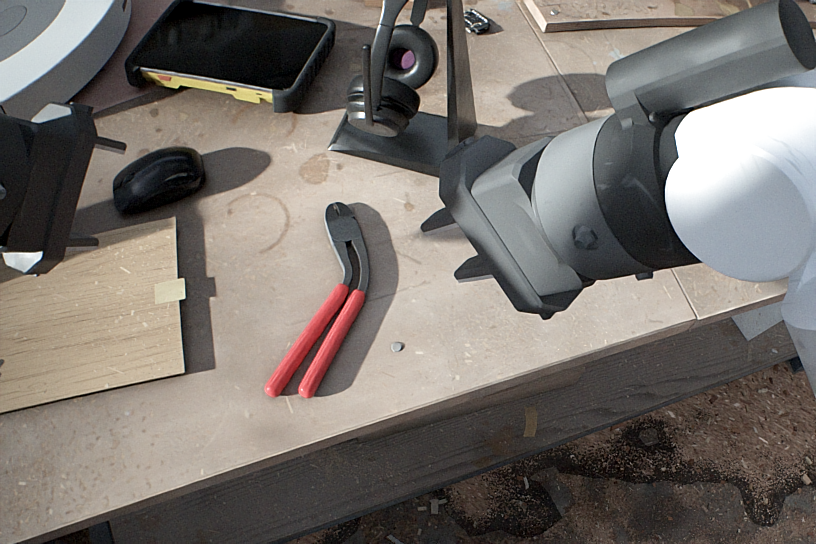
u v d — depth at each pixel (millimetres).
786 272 271
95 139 375
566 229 349
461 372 624
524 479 1439
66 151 352
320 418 571
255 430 550
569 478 1470
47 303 515
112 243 555
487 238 411
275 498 1055
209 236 599
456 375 621
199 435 534
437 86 741
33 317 507
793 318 338
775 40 248
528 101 769
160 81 623
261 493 1051
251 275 598
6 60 519
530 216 376
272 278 603
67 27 549
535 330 660
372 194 665
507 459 1201
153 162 567
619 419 1297
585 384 1289
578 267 369
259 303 591
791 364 1737
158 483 508
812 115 266
